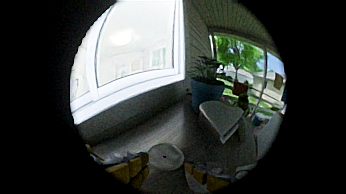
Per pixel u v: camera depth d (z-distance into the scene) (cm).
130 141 10.2
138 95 19.3
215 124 9.3
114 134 8.4
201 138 15.1
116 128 10.3
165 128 20.1
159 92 27.4
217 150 8.5
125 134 11.8
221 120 9.8
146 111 23.9
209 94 20.7
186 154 9.9
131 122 17.4
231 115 10.2
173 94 35.7
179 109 31.5
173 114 27.9
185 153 10.3
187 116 26.6
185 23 24.4
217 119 10.4
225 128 7.5
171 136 16.8
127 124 15.6
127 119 15.9
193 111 29.7
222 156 5.4
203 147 11.4
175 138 16.1
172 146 8.2
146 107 23.1
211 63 21.8
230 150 5.8
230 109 12.4
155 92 25.6
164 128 20.1
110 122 8.3
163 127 20.5
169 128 20.2
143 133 15.9
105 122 6.1
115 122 10.4
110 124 8.0
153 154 5.7
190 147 12.3
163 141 14.5
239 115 9.0
